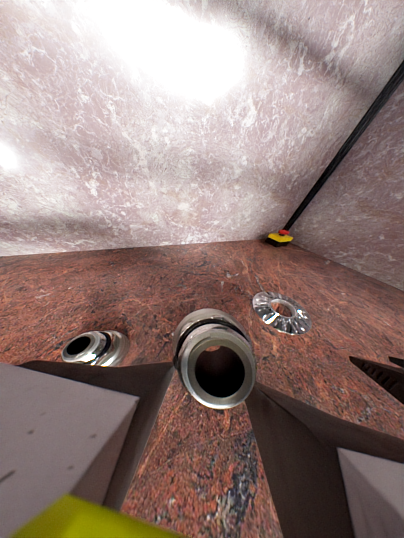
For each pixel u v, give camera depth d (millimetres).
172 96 214
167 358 165
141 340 180
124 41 169
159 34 172
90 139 222
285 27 197
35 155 217
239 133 278
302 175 408
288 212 520
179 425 120
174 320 211
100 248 384
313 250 512
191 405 132
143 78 193
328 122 316
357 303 283
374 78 278
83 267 307
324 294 299
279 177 388
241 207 429
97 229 340
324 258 473
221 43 191
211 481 99
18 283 249
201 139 267
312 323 229
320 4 192
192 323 71
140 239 403
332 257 461
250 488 98
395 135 305
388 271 355
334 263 445
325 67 243
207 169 312
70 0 143
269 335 203
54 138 210
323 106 288
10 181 230
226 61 204
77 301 225
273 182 395
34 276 268
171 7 162
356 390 154
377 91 298
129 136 233
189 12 167
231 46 196
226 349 73
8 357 152
